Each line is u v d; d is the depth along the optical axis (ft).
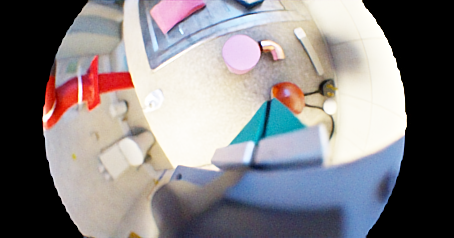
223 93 0.868
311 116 0.848
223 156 0.188
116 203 2.348
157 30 0.713
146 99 0.869
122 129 4.318
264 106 0.240
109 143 3.324
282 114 0.175
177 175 0.212
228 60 0.561
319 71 0.685
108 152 2.809
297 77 0.758
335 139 0.888
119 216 2.058
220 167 0.201
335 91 0.728
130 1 0.470
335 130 0.855
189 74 0.838
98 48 2.170
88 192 1.218
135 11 0.574
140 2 0.516
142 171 4.765
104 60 3.121
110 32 2.178
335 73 0.668
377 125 0.249
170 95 0.909
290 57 0.711
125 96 4.160
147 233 1.714
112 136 3.603
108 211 1.684
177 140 1.054
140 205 3.055
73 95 0.429
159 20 0.649
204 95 0.886
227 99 0.881
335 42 0.469
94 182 1.781
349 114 0.629
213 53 0.769
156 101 0.890
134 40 0.730
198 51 0.770
